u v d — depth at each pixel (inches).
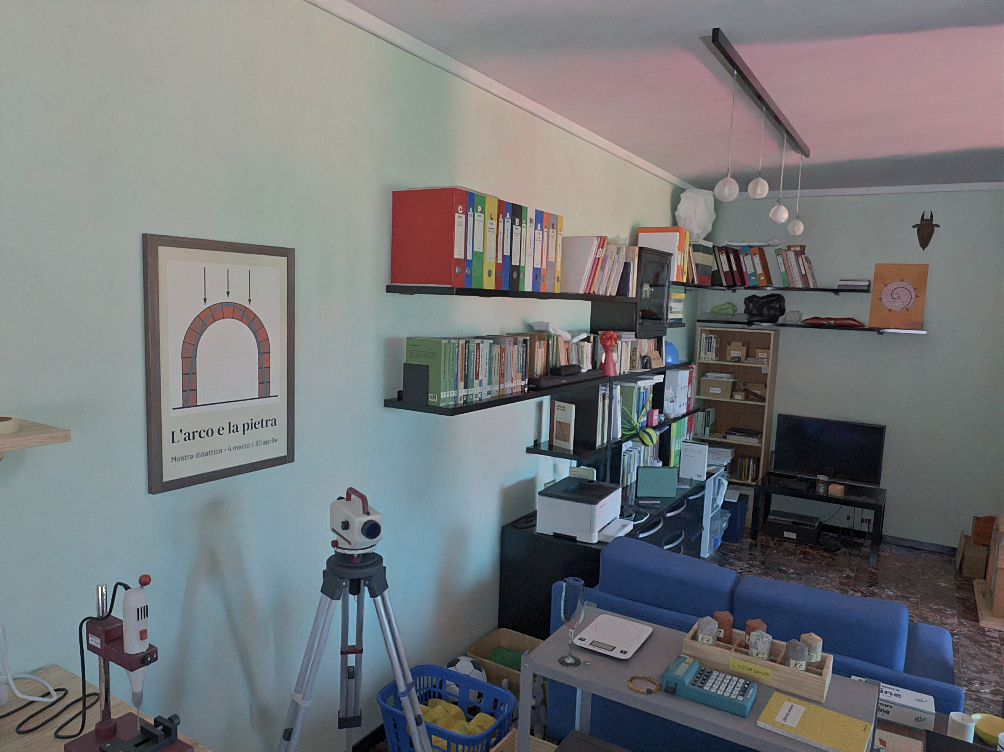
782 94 126.00
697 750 101.47
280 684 95.24
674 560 106.52
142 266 73.09
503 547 141.96
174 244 74.85
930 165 181.58
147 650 53.89
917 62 107.32
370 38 98.09
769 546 215.74
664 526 162.59
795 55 106.33
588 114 144.57
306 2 87.98
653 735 104.79
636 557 107.17
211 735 86.29
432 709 112.79
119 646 54.30
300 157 89.52
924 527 216.96
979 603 176.16
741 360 236.04
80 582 70.72
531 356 133.24
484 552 138.10
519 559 140.24
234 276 81.90
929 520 216.11
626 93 129.00
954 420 210.51
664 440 197.59
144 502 75.80
